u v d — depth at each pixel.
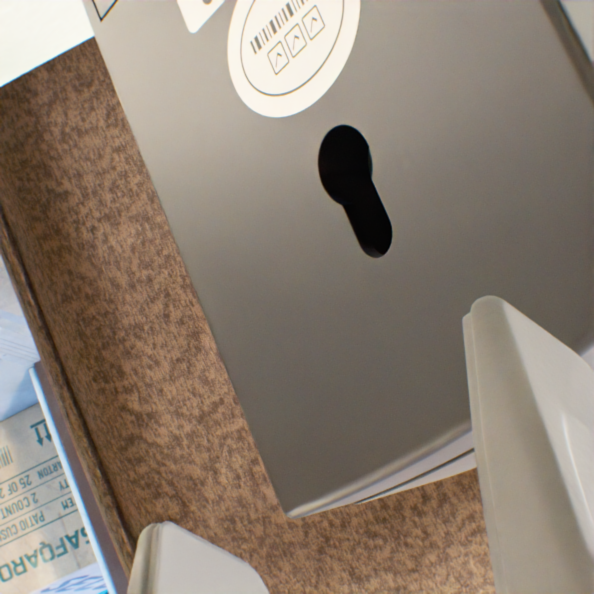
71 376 0.582
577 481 0.097
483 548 0.532
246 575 0.136
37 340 0.588
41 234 0.584
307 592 0.546
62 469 3.146
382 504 0.540
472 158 0.152
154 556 0.129
